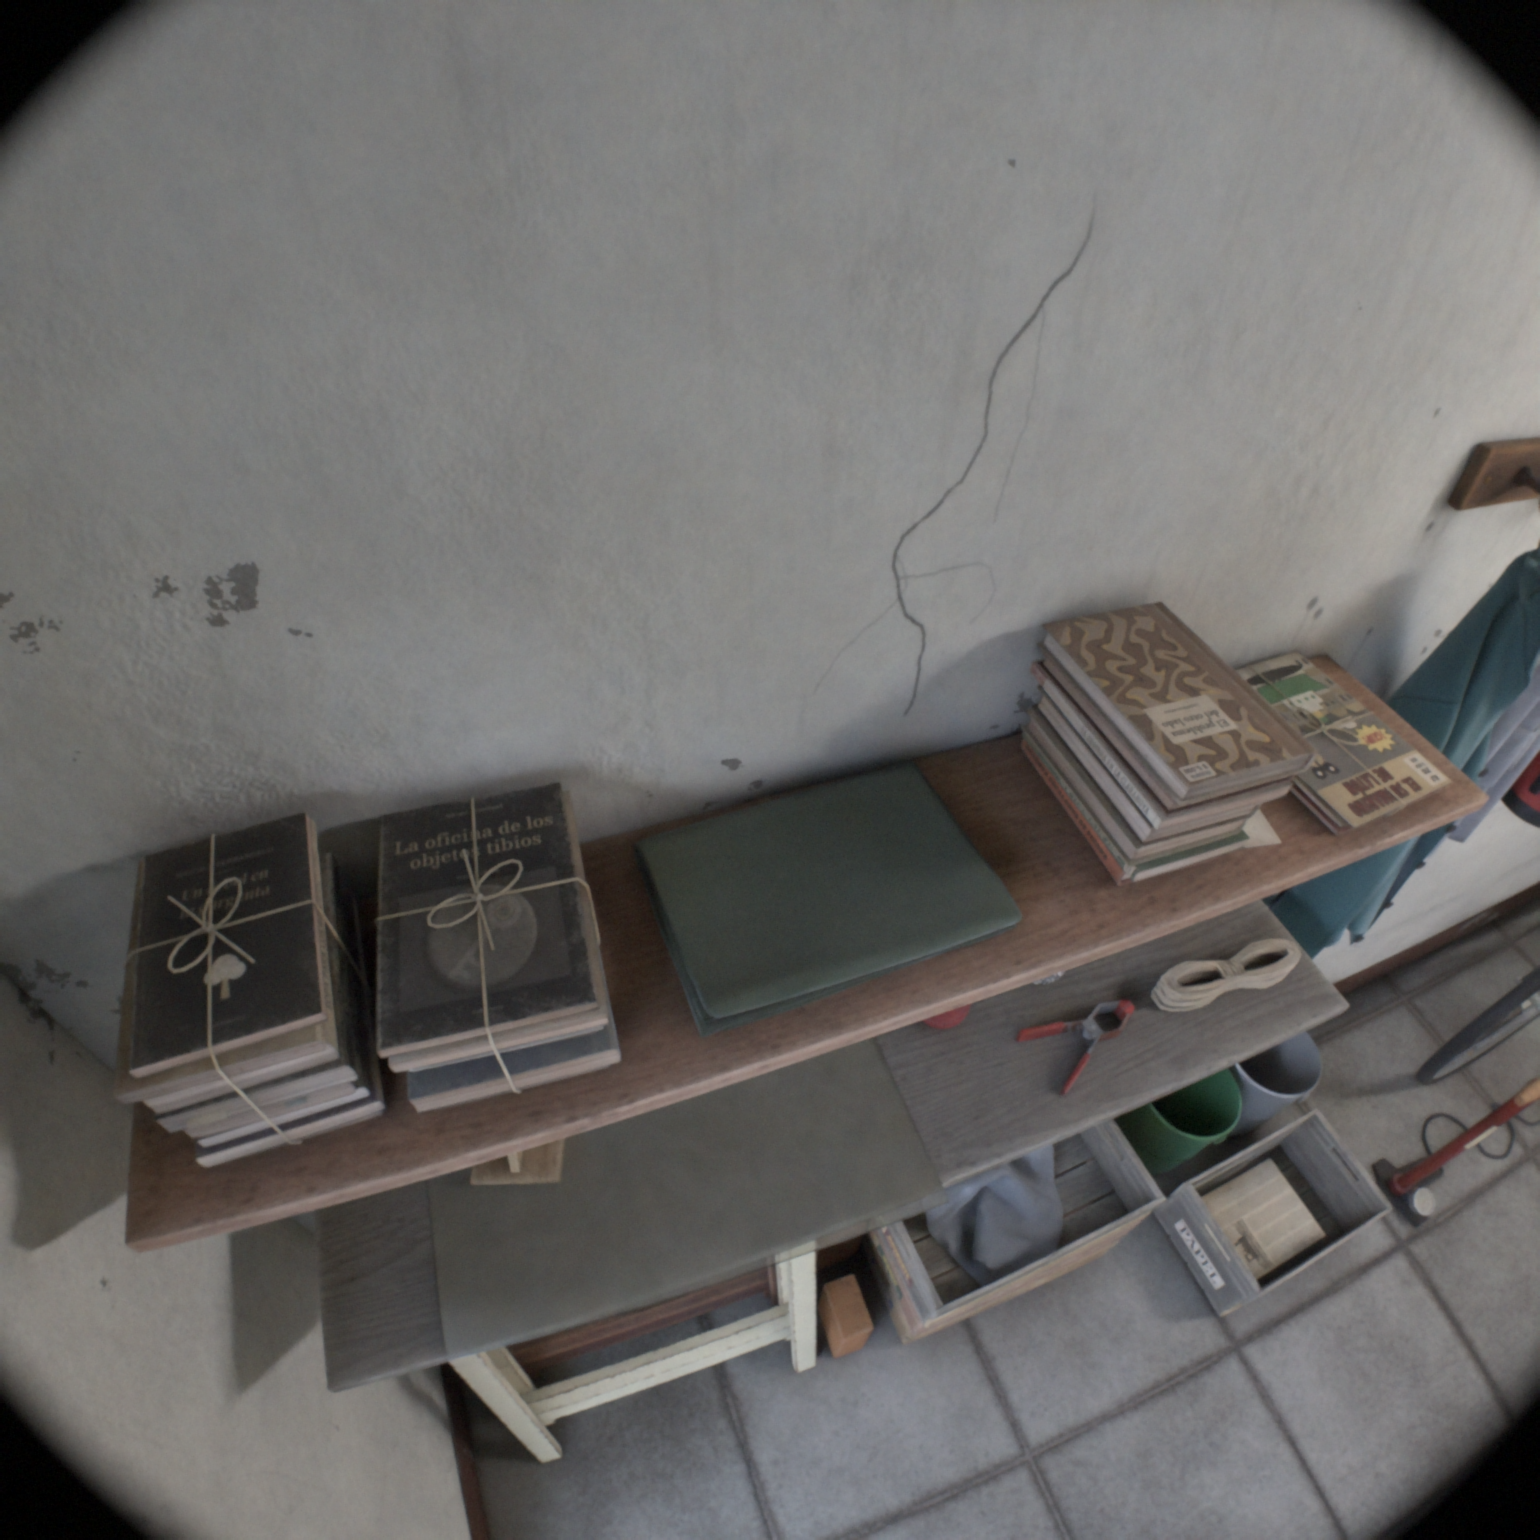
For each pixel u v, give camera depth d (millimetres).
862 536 693
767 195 492
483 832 685
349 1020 593
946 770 902
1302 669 996
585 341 517
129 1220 562
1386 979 2477
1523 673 979
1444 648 1033
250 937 567
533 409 535
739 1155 999
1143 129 532
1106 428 701
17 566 478
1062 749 838
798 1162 994
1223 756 689
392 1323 854
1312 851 832
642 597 661
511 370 514
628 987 716
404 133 408
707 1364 1622
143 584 518
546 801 710
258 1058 519
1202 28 492
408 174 422
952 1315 1598
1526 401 865
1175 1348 1797
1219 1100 1992
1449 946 2560
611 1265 909
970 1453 1660
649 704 738
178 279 414
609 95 429
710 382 563
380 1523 1078
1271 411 749
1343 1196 1939
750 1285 1695
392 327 473
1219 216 595
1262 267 638
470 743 701
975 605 792
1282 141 565
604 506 598
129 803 622
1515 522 1027
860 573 719
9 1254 573
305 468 509
